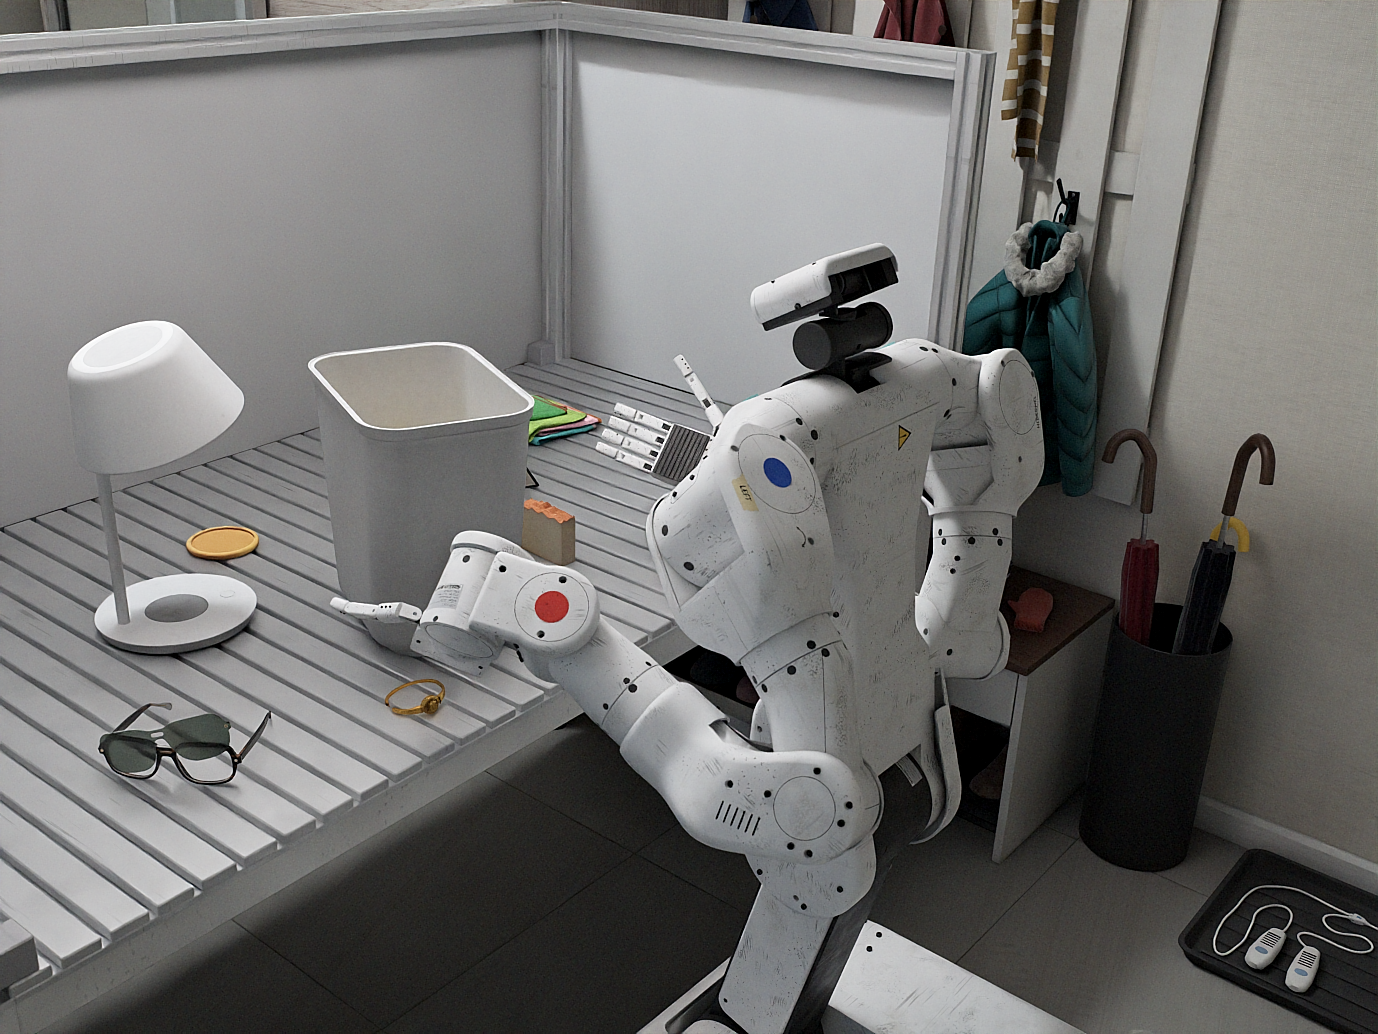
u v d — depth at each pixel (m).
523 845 2.746
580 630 1.274
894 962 1.930
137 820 1.442
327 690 1.678
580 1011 2.357
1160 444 2.706
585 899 2.610
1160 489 2.732
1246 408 2.585
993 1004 1.865
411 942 2.490
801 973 1.680
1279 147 2.422
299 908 2.558
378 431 1.603
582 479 2.277
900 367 1.490
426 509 1.662
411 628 1.727
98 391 1.612
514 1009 2.355
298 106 2.229
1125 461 2.728
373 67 2.318
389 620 1.443
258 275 2.257
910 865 2.737
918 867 2.733
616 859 2.719
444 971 2.428
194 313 2.186
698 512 1.274
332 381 1.837
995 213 2.747
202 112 2.103
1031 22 2.535
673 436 1.980
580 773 2.969
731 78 2.411
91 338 2.065
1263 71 2.403
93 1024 2.289
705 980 1.887
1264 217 2.470
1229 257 2.526
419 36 2.322
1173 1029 2.371
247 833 1.430
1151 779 2.663
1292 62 2.371
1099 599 2.829
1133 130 2.567
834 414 1.389
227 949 2.456
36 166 1.933
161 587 1.857
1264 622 2.680
